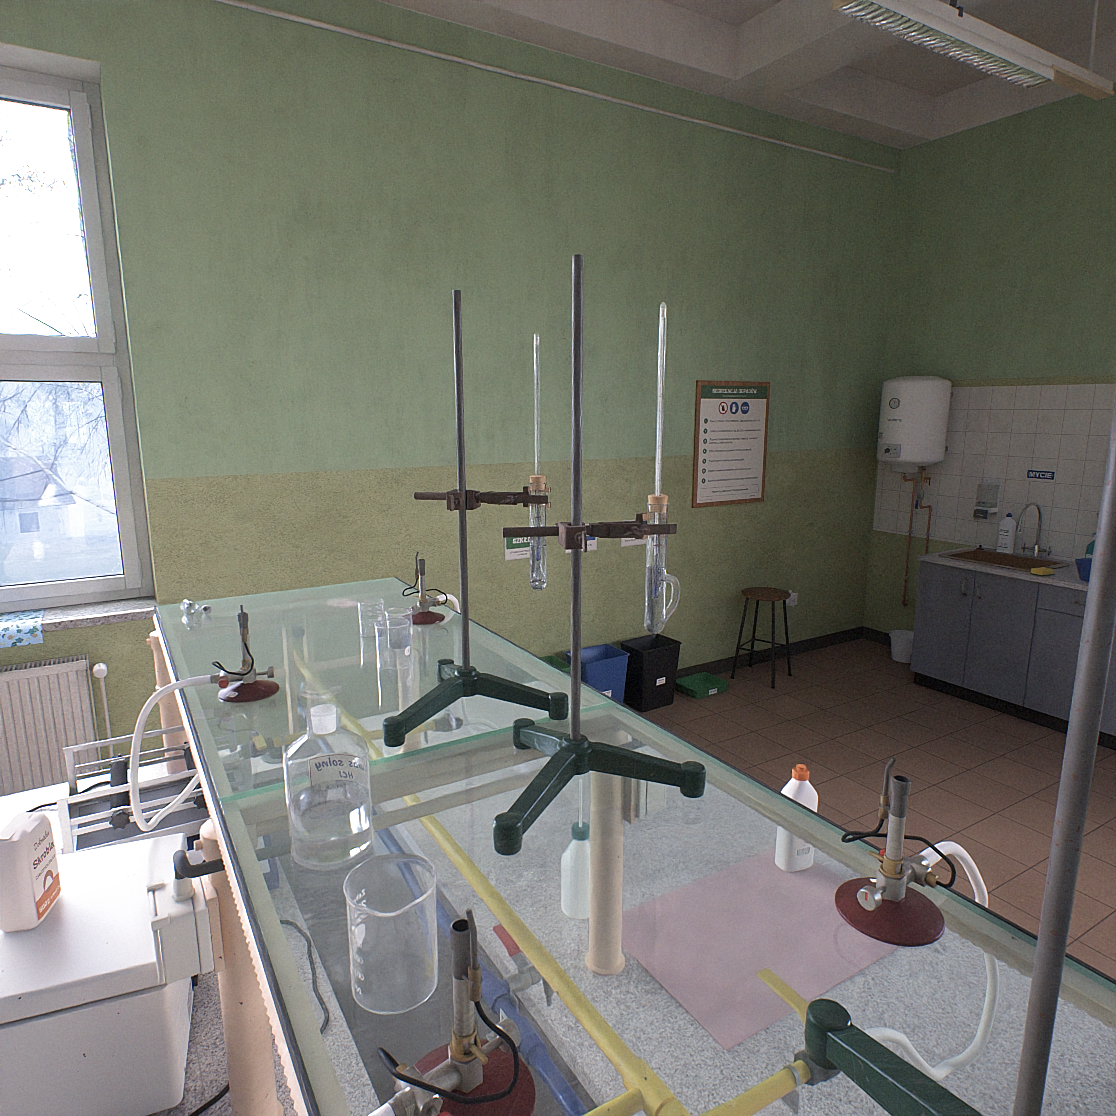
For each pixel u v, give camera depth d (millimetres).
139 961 967
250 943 688
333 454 3568
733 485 4942
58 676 3024
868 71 4651
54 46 2783
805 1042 543
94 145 3071
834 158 4945
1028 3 3865
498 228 3809
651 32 3830
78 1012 938
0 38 2701
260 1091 965
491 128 3703
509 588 4199
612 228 4156
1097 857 3065
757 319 4829
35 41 2753
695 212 4432
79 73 2950
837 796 3547
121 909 1067
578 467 835
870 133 4967
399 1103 467
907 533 5538
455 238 3701
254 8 3077
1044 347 4621
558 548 4325
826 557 5583
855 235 5170
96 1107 968
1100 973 621
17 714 2970
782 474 5189
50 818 1737
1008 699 4416
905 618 5627
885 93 4781
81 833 1374
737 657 5059
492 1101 494
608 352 4279
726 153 4478
